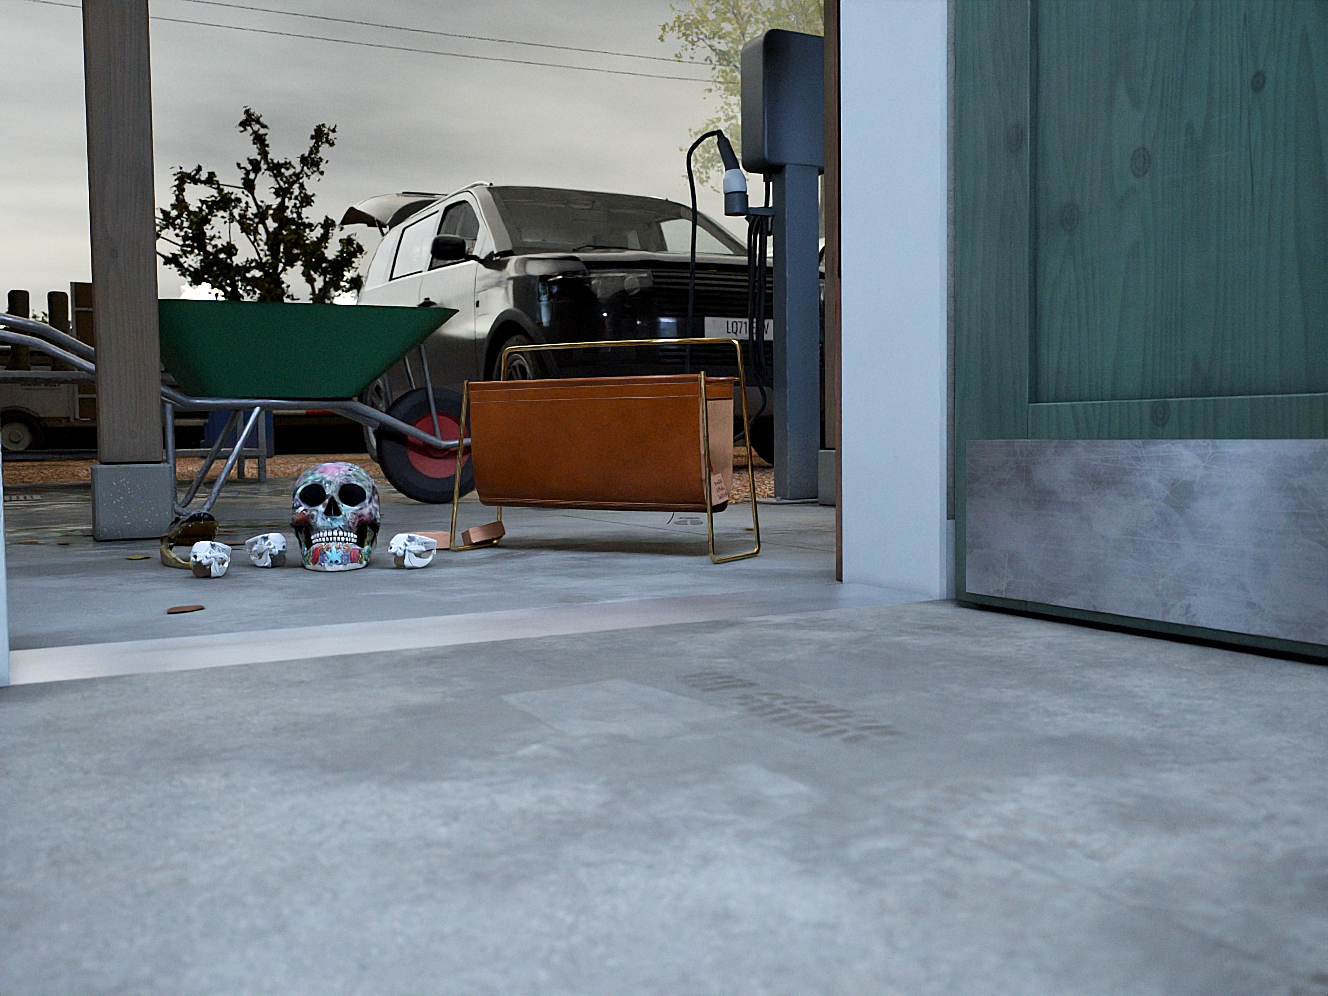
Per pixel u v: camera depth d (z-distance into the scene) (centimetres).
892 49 159.7
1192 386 121.3
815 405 378.3
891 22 159.7
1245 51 115.1
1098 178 130.2
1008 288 140.1
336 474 197.0
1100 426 129.6
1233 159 116.5
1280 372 113.2
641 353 628.3
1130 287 127.2
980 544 145.3
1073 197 133.2
